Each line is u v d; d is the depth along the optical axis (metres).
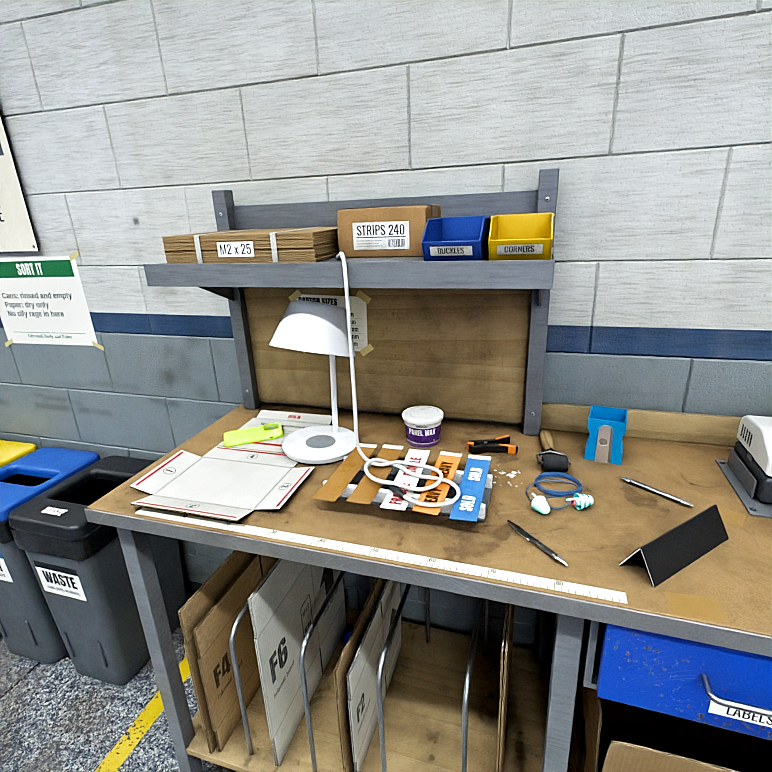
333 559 0.850
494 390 1.252
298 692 1.303
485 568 0.794
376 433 1.286
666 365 1.150
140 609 1.129
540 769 1.192
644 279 1.104
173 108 1.312
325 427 1.290
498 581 0.766
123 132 1.381
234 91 1.247
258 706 1.372
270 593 1.122
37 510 1.471
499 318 1.186
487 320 1.197
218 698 1.232
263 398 1.485
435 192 1.179
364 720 1.204
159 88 1.306
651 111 1.000
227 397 1.586
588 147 1.053
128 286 1.558
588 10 0.978
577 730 1.182
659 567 0.755
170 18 1.236
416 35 1.082
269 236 0.998
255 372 1.462
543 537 0.861
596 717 0.902
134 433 1.773
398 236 1.010
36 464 1.750
